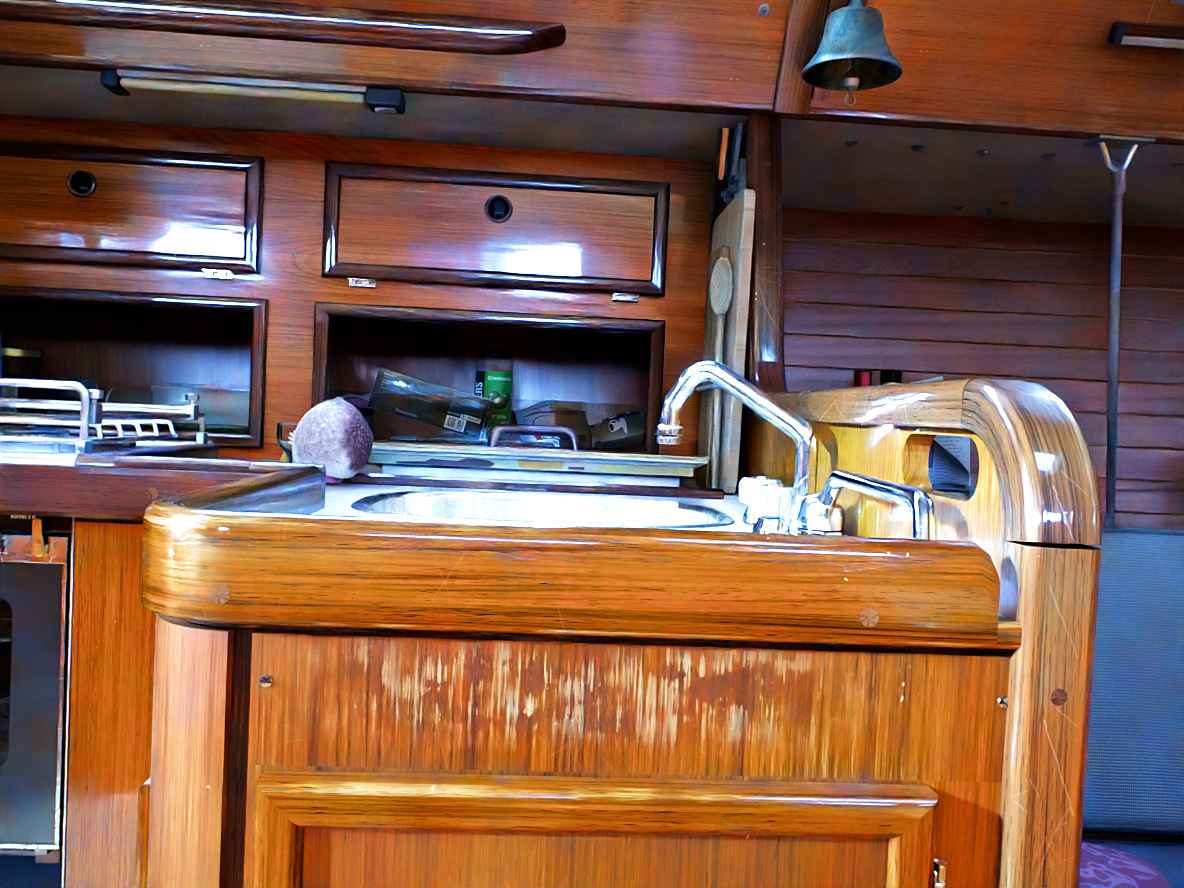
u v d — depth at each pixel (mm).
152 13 1132
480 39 1158
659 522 1125
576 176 1548
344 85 1275
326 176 1503
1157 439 1836
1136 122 1327
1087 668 518
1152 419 1840
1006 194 1702
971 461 1829
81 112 1468
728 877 509
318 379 1521
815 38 1243
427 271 1519
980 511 598
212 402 1760
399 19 1212
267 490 715
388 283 1535
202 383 1775
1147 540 1469
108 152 1481
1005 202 1754
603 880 505
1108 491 1710
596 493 1203
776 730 521
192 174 1497
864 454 819
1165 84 1300
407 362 1804
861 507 821
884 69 1205
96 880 896
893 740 525
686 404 1573
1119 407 1842
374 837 496
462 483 1191
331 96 1276
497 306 1548
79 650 887
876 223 1871
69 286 1505
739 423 1261
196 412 1208
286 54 1246
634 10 1230
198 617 494
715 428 1307
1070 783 520
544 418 1760
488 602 500
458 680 509
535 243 1535
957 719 527
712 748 519
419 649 507
